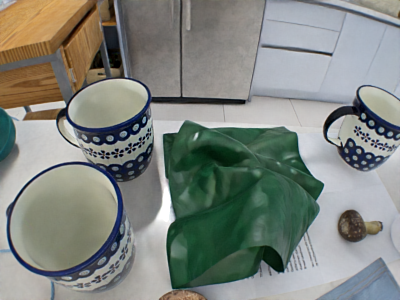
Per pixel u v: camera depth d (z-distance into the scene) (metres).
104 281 0.158
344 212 0.235
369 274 0.201
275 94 1.999
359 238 0.209
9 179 0.274
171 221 0.249
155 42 1.498
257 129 0.346
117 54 2.164
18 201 0.152
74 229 0.219
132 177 0.271
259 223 0.169
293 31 1.524
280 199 0.195
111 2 1.512
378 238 0.231
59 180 0.180
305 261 0.219
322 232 0.240
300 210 0.215
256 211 0.180
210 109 1.862
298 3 1.371
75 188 0.194
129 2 1.293
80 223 0.222
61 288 0.193
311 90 1.883
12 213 0.144
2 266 0.197
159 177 0.287
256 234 0.161
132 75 1.684
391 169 0.303
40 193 0.171
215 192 0.248
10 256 0.207
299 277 0.209
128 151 0.234
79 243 0.219
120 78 0.259
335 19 1.418
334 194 0.274
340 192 0.276
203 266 0.172
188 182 0.268
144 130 0.237
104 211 0.221
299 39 1.565
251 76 1.678
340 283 0.201
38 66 0.508
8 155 0.302
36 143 0.319
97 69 1.851
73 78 0.572
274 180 0.214
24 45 0.429
